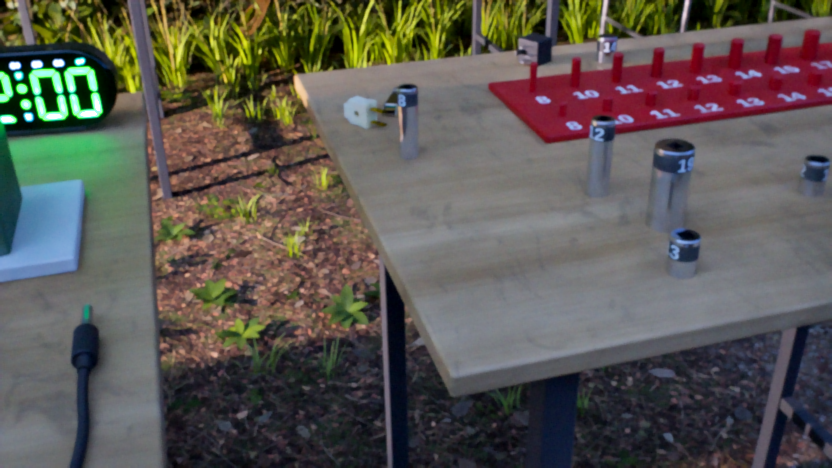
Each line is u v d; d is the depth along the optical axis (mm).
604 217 658
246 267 2065
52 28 3304
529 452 625
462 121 830
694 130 801
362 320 1864
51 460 443
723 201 677
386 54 3197
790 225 642
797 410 1327
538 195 692
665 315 545
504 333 531
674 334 531
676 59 979
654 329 532
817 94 853
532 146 776
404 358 1108
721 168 729
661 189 621
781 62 939
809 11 3856
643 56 991
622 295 565
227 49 3399
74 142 802
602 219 655
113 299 572
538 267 597
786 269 589
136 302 568
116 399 484
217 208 2285
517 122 825
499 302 561
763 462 1420
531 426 612
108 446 451
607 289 572
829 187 695
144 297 573
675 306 553
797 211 661
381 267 1049
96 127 834
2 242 594
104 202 695
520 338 526
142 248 630
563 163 743
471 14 3616
